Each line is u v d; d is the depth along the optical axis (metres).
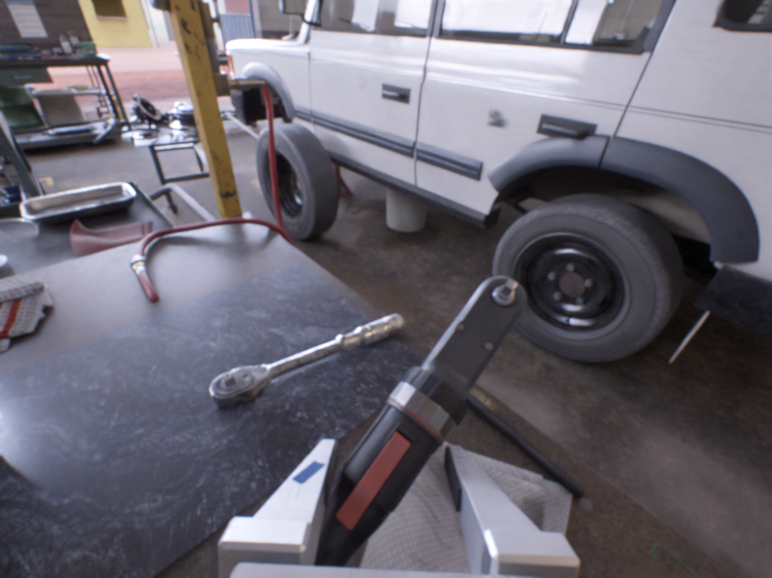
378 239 2.611
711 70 0.981
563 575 0.109
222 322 0.524
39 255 0.795
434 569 0.275
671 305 1.294
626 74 1.114
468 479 0.154
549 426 1.430
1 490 0.332
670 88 1.051
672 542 0.318
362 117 2.030
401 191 2.111
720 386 1.623
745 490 1.254
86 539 0.304
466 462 0.168
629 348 1.440
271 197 2.570
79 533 0.307
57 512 0.319
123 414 0.399
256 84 0.725
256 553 0.109
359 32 1.840
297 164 2.116
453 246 2.565
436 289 2.143
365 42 1.841
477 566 0.127
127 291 0.577
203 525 0.315
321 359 0.473
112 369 0.449
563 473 0.352
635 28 4.242
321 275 0.632
